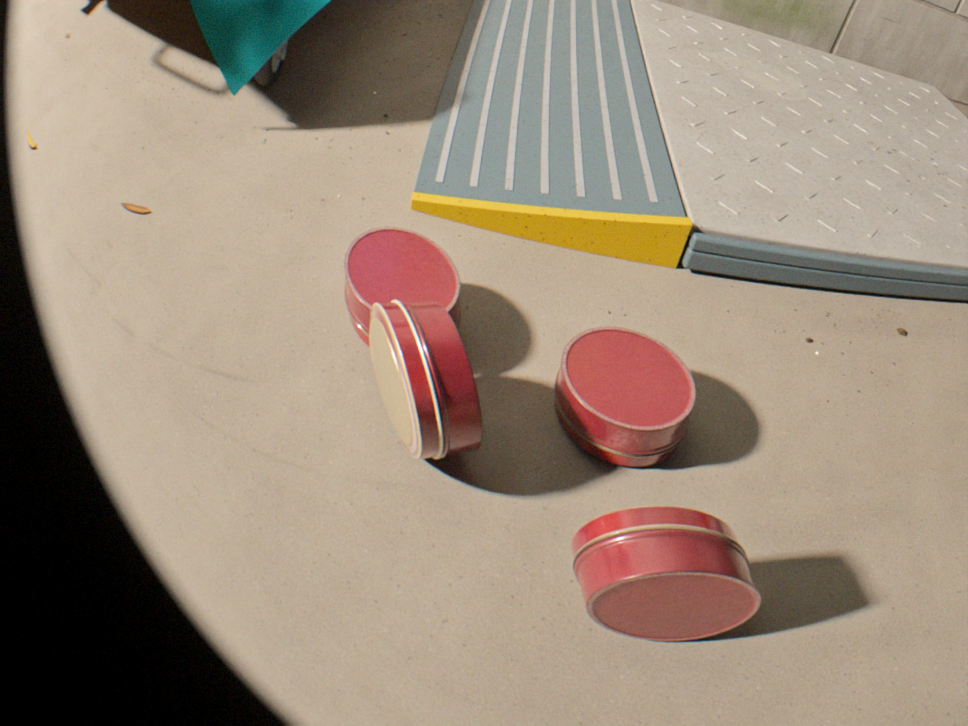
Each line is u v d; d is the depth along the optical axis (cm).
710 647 28.8
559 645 23.6
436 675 15.3
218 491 13.0
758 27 144.2
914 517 47.2
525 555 28.9
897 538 44.3
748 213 71.9
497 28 90.5
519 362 44.1
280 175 42.5
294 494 19.8
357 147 53.4
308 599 12.8
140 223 22.1
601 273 59.1
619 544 26.3
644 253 63.2
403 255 40.4
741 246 66.5
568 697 19.9
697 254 64.9
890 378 64.1
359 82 62.3
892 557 42.2
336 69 61.3
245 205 36.2
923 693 29.6
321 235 41.1
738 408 51.7
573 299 54.0
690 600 26.7
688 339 56.8
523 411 40.1
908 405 61.2
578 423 39.2
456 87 72.3
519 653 21.3
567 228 58.8
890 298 78.2
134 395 9.4
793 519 42.7
